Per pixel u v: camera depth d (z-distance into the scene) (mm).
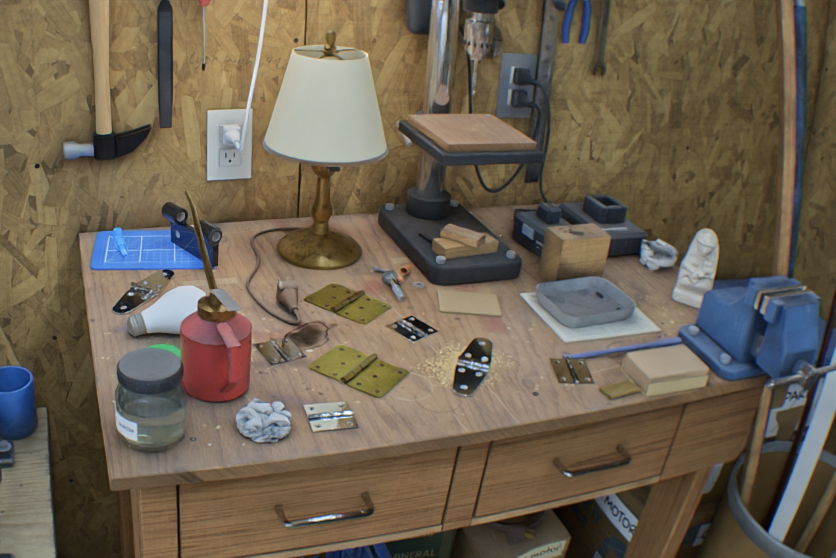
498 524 1436
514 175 1346
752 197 1569
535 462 963
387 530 965
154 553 913
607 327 1064
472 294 1149
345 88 1102
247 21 1235
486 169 1421
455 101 1353
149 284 1174
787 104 942
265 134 1323
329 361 1001
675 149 1475
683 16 1348
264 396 941
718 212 1567
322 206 1230
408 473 927
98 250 1272
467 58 1285
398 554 1460
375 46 1287
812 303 866
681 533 1180
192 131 1300
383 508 946
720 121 1466
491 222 1385
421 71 1319
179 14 1213
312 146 1122
